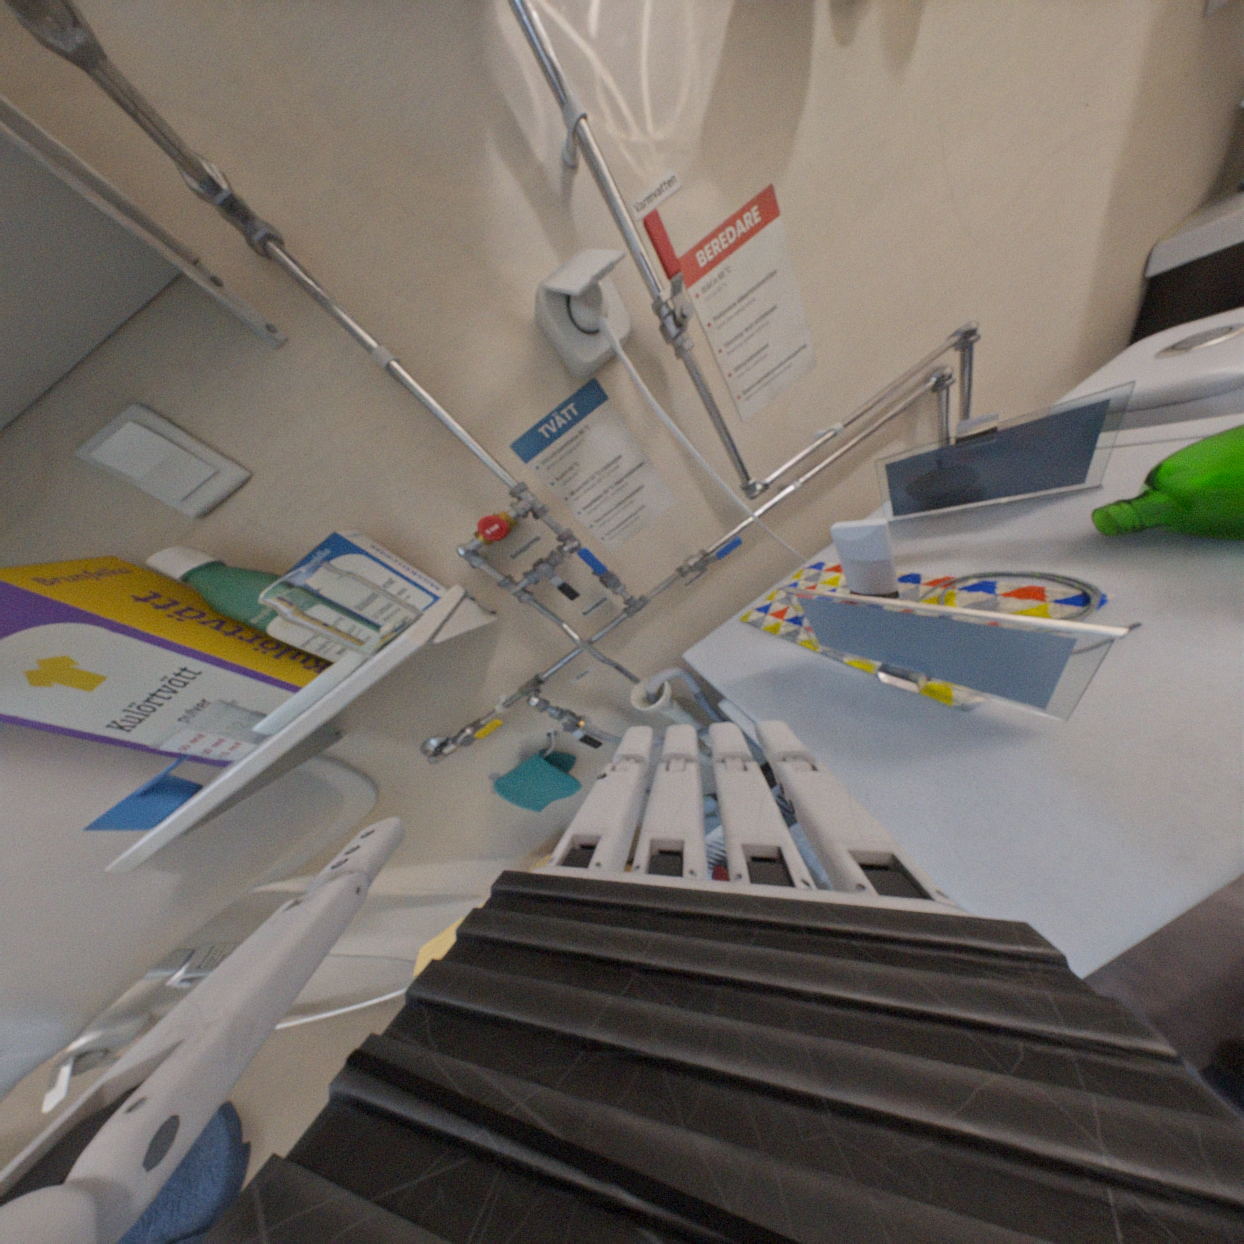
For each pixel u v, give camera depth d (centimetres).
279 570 33.3
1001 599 27.4
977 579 29.9
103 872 28.4
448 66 22.4
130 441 24.8
